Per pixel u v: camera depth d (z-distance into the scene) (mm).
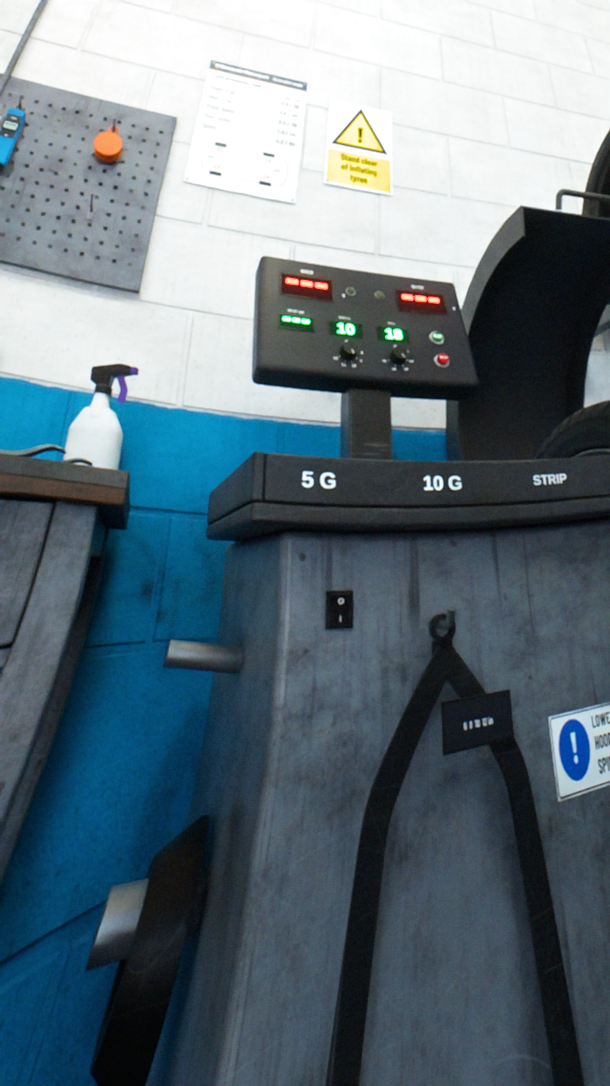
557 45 2637
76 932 753
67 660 797
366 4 2327
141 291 1353
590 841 476
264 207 1639
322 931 400
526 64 2473
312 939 397
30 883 755
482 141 2116
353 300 1221
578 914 452
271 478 548
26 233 1291
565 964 438
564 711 523
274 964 388
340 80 2039
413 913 418
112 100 1643
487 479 629
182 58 1836
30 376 1117
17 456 589
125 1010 457
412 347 1171
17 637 516
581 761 503
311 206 1700
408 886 423
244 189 1643
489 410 1452
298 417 1312
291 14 2141
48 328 1199
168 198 1537
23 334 1165
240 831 446
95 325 1253
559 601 597
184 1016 461
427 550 593
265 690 479
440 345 1200
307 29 2125
